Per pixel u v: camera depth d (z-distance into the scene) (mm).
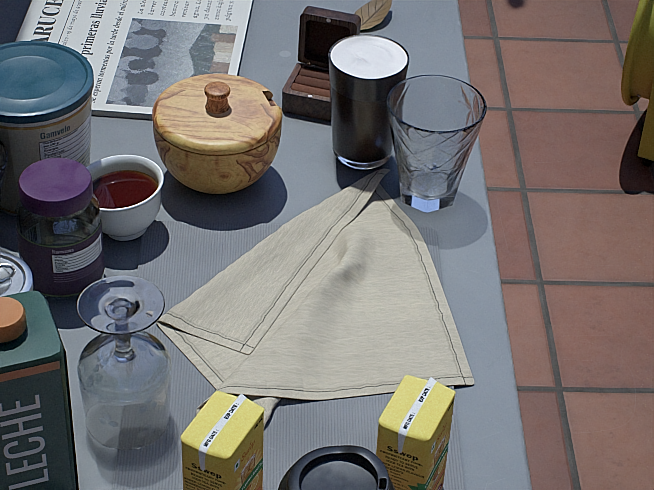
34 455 1088
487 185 2803
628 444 2334
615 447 2329
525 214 2744
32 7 1694
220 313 1337
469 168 1518
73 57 1416
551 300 2574
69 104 1358
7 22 1682
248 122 1420
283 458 1217
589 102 3017
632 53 2703
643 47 2708
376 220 1447
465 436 1248
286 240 1409
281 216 1449
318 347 1306
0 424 1057
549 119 2968
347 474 1068
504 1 3289
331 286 1347
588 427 2358
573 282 2611
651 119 2781
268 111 1435
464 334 1338
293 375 1275
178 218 1441
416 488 1138
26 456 1086
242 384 1258
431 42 1687
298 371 1280
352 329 1331
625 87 2763
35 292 1084
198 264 1388
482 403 1276
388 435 1112
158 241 1410
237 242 1413
